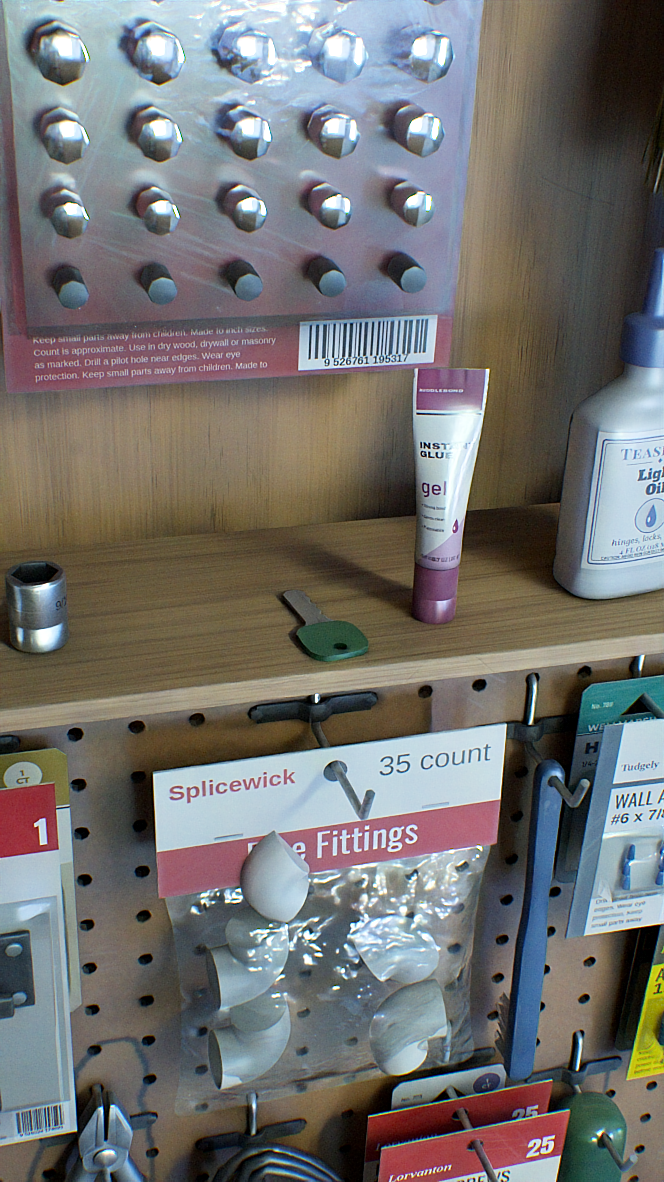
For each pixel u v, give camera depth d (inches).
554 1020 29.19
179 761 23.68
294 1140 28.74
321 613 20.69
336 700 23.87
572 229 23.73
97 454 23.29
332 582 21.57
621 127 23.13
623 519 20.63
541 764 24.49
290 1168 26.81
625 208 23.81
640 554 21.05
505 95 22.36
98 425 23.07
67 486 23.41
